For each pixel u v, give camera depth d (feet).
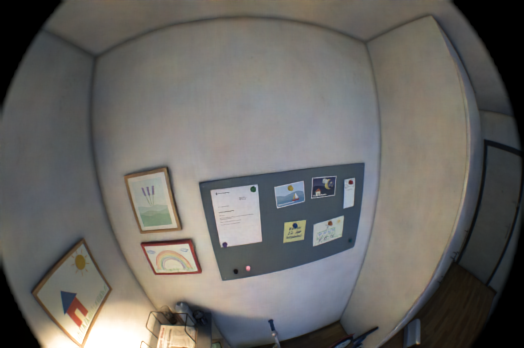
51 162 0.858
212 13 1.497
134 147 1.950
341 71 2.193
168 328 2.215
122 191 2.055
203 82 1.926
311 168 2.485
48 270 0.525
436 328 1.626
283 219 2.611
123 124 1.820
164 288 2.621
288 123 2.285
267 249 2.706
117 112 1.743
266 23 1.789
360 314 3.265
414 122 1.755
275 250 2.742
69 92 0.962
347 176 2.649
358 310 3.395
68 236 1.068
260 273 2.826
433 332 1.585
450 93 0.853
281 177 2.428
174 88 1.866
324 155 2.511
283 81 2.110
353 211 2.877
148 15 1.068
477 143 1.049
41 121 0.557
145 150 2.000
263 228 2.586
